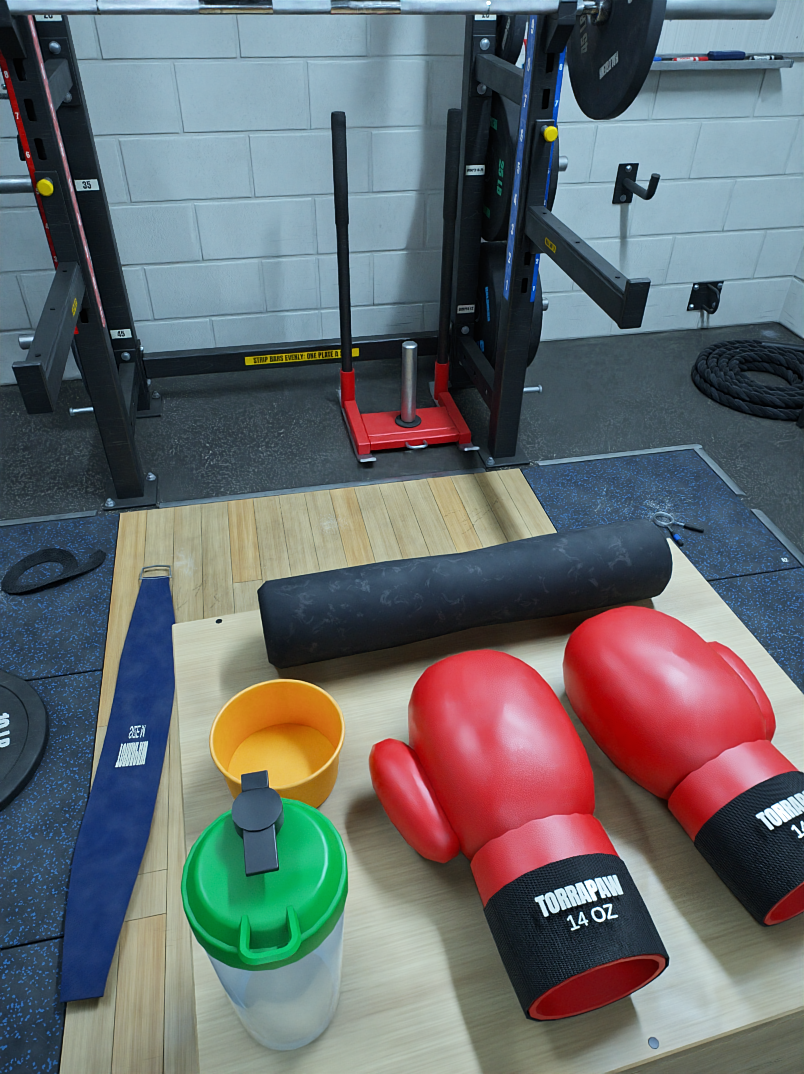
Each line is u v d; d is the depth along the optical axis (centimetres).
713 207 301.8
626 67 168.6
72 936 129.4
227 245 270.9
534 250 204.0
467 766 58.9
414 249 286.7
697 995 55.8
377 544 215.1
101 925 130.9
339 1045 53.0
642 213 297.0
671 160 286.6
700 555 214.0
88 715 167.9
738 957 57.9
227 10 158.0
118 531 217.6
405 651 81.3
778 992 56.1
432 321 305.8
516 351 227.6
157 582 198.8
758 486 242.5
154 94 238.5
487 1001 55.3
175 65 235.1
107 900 134.5
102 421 213.0
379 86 250.6
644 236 303.4
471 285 268.0
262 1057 52.3
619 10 168.5
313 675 78.6
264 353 268.3
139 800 151.1
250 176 259.2
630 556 81.8
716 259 316.1
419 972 56.7
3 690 169.9
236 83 241.4
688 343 323.4
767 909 55.3
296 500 230.5
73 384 286.1
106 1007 123.5
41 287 266.2
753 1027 54.7
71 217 179.9
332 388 287.3
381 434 253.2
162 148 248.0
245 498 230.8
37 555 207.1
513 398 237.6
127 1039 120.0
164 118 243.0
